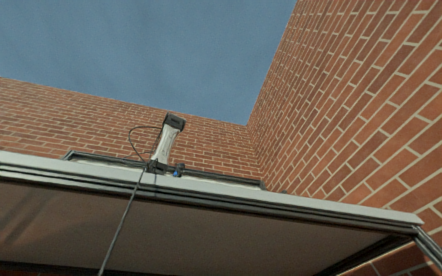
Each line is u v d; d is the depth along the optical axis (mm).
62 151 1458
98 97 2296
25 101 1891
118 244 658
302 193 1165
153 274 866
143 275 860
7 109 1726
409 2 726
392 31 773
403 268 609
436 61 613
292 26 1676
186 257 729
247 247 655
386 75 768
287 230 566
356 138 856
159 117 2227
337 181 921
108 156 1416
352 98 914
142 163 1435
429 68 628
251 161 1910
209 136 2126
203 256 719
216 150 1931
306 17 1464
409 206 620
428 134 602
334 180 939
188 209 497
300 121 1313
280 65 1790
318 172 1059
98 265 812
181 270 836
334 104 1024
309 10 1437
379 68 802
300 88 1382
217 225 553
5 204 498
